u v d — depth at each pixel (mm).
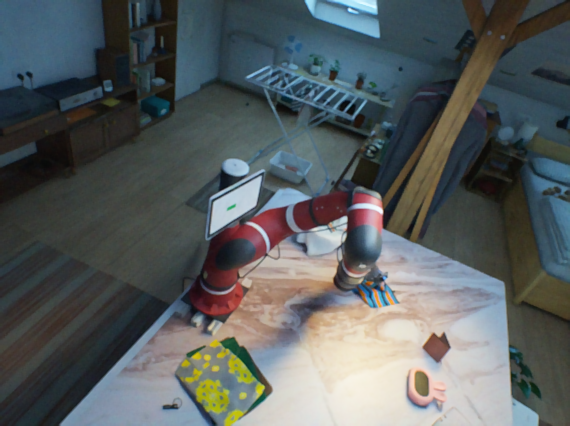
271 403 1248
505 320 1783
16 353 1960
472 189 4509
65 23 2910
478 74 1778
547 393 2485
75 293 2307
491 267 3419
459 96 1857
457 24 2981
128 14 3101
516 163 4325
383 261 1925
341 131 5020
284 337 1455
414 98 2226
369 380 1390
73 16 2949
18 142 2521
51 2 2740
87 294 2320
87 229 2735
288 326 1497
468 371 1514
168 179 3402
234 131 4377
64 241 2604
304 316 1552
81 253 2557
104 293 2351
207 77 5180
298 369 1364
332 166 4233
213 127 4343
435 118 2134
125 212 2955
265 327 1471
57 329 2107
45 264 2421
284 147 4336
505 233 3922
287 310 1557
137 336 2178
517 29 1654
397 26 3531
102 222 2820
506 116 4308
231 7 4845
